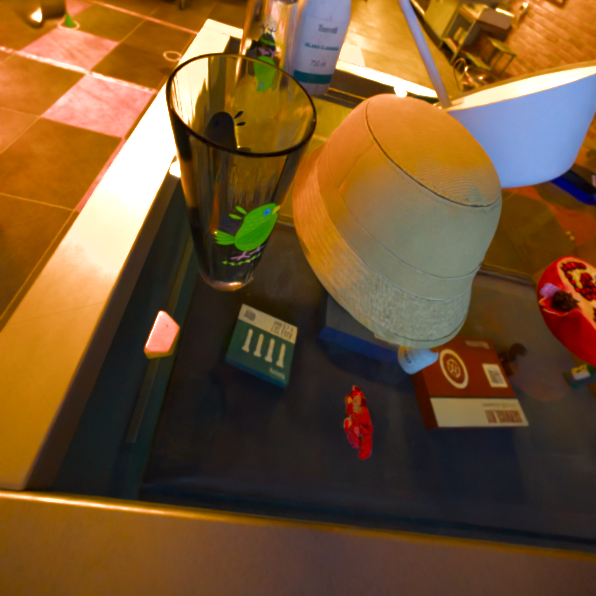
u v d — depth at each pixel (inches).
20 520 5.56
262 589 5.76
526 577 6.84
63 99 67.47
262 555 6.04
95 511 5.86
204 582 5.64
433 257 8.52
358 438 7.15
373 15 186.54
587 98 11.52
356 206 9.43
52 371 7.06
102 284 8.59
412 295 9.26
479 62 144.72
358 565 6.29
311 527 6.50
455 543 6.93
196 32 107.02
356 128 9.93
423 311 9.36
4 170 52.25
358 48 139.97
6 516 5.55
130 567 5.53
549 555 7.22
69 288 8.30
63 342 7.47
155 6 112.45
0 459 5.98
